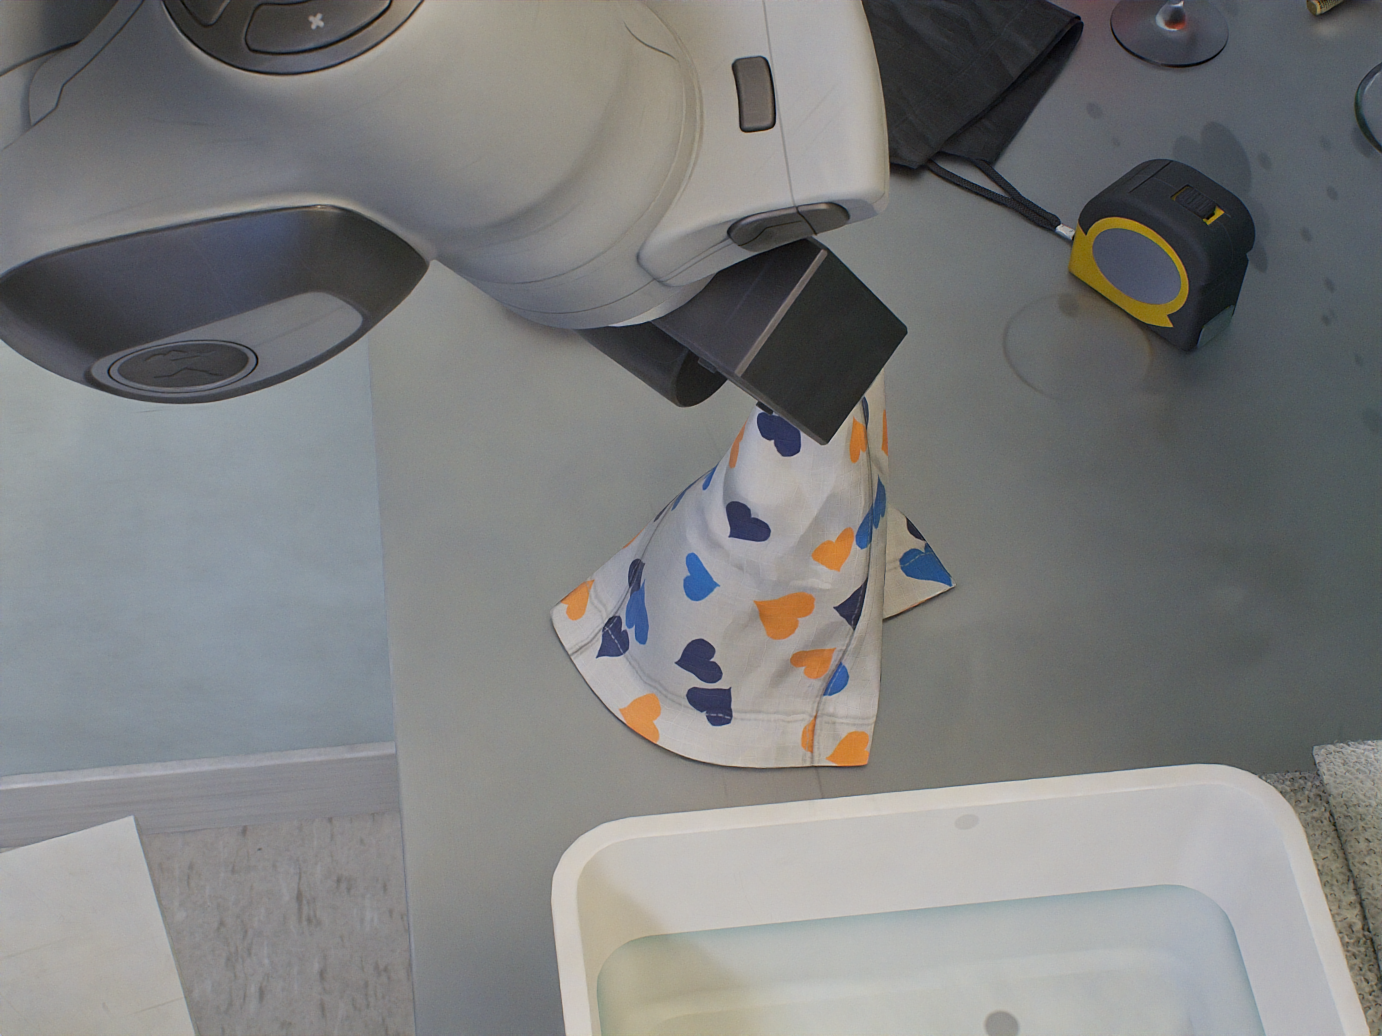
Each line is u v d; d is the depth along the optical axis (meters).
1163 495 1.070
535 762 0.977
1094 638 1.022
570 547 1.043
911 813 0.840
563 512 1.054
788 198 0.672
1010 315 1.133
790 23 0.684
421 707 0.991
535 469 1.068
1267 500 1.070
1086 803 0.849
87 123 0.599
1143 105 1.223
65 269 0.612
